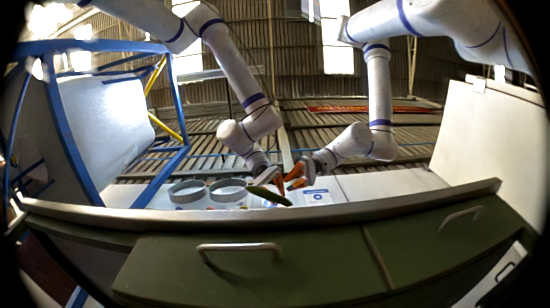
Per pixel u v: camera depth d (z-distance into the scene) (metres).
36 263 0.313
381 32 0.507
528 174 0.542
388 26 0.449
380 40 0.728
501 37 0.195
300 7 5.196
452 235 0.244
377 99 0.706
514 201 0.637
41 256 0.346
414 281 0.195
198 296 0.205
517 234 0.199
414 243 0.250
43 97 0.559
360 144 0.604
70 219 0.316
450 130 1.229
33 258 0.307
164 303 0.193
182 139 2.155
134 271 0.227
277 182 0.714
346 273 0.227
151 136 1.715
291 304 0.196
